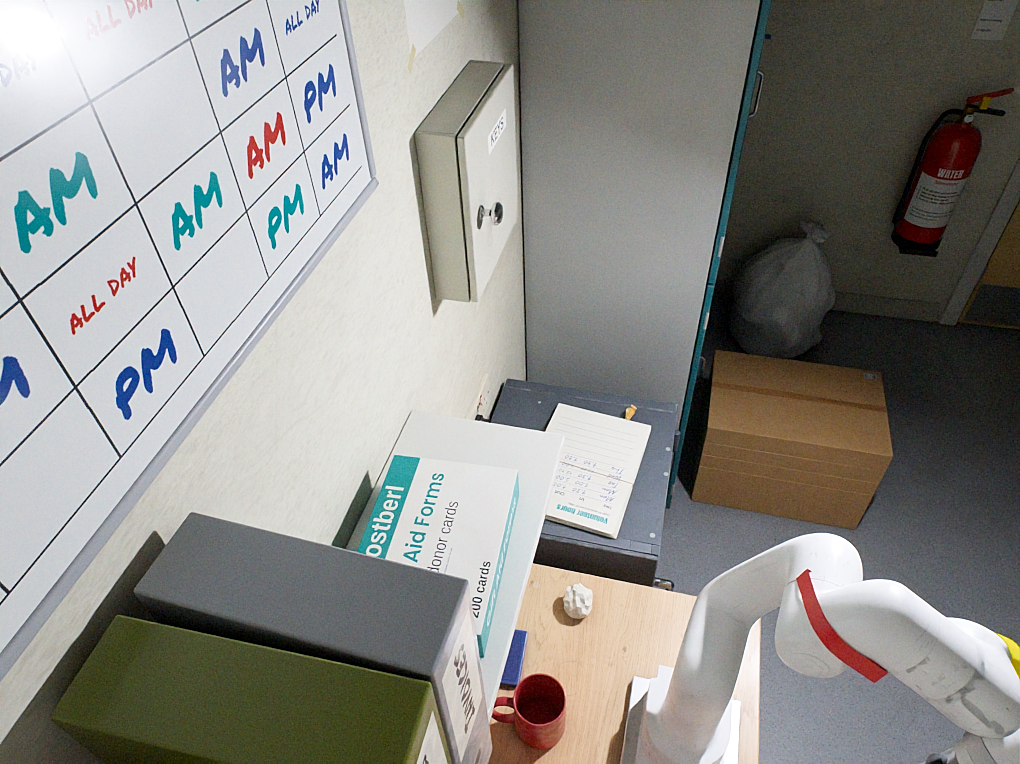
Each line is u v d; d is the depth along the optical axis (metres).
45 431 0.434
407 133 0.932
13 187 0.389
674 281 1.661
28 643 0.441
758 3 1.234
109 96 0.442
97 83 0.432
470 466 0.952
